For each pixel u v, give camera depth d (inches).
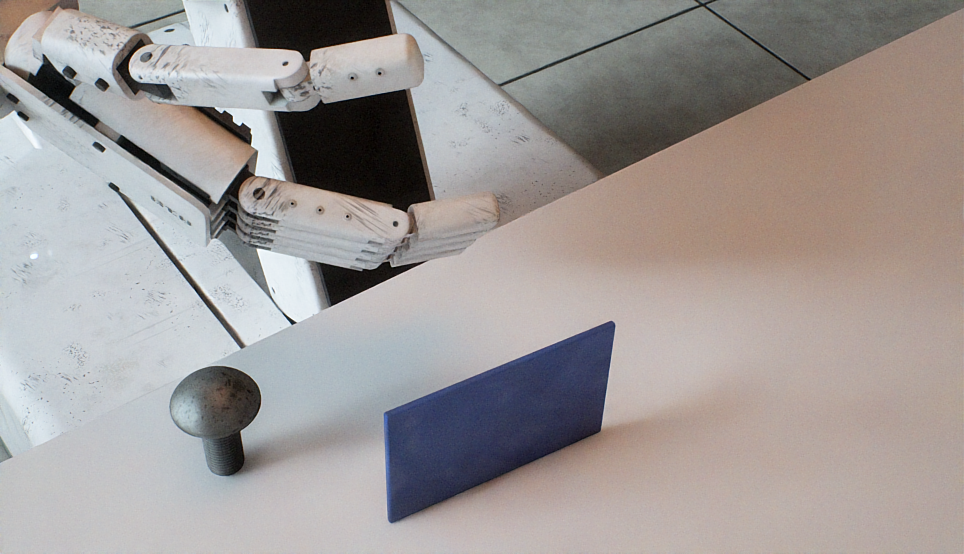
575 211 23.65
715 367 21.10
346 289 37.27
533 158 45.07
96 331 38.89
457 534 18.73
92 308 39.55
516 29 76.75
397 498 18.46
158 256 41.20
